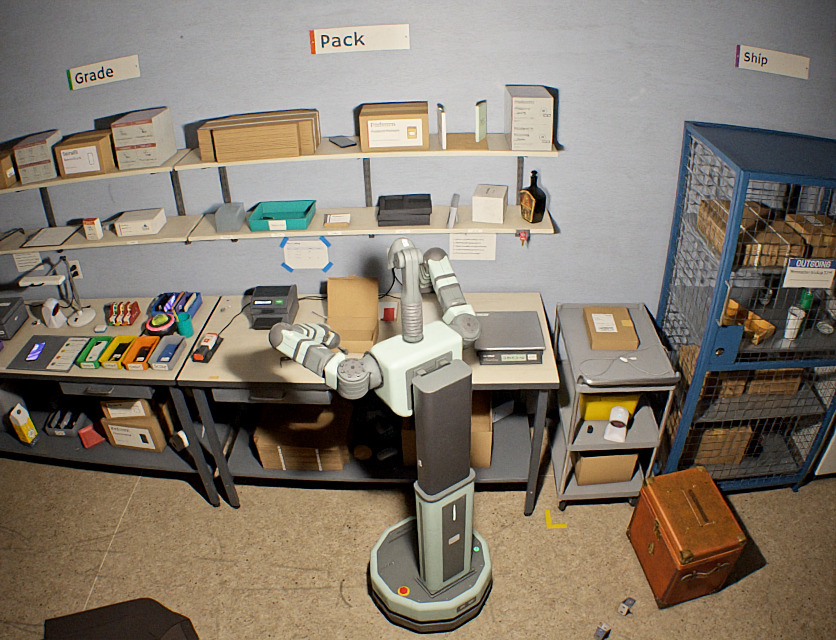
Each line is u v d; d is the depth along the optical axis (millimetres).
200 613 2525
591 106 2548
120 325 2929
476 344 2633
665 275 2932
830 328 2338
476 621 2508
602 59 2427
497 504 3083
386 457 3054
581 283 3036
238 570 2749
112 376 2574
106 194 2850
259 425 3052
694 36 2324
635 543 2741
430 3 2339
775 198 2670
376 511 3072
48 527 2883
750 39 2294
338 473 2992
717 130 2449
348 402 3195
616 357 2693
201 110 2615
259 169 2774
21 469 3245
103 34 2392
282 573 2743
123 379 2568
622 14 2307
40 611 2415
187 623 2465
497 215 2621
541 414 2629
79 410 3286
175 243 2997
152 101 2586
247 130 2382
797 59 2306
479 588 2401
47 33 2365
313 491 3191
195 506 3087
